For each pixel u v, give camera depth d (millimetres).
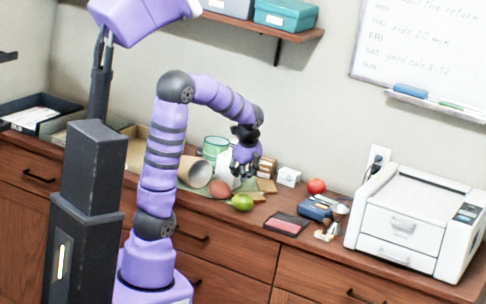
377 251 2695
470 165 2953
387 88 3013
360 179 3129
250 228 2809
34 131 3151
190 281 2925
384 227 2670
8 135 3134
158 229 2394
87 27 3455
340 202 3028
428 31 2899
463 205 2719
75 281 2237
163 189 2361
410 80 2963
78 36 3481
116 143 2165
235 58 3222
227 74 3250
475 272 2744
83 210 2202
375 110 3048
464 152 2952
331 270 2741
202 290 2956
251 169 2742
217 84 2388
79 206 2213
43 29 3451
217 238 2885
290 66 3141
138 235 2427
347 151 3125
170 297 2440
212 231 2886
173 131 2313
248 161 2676
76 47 3497
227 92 2431
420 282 2616
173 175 2366
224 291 2921
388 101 3022
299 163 3213
